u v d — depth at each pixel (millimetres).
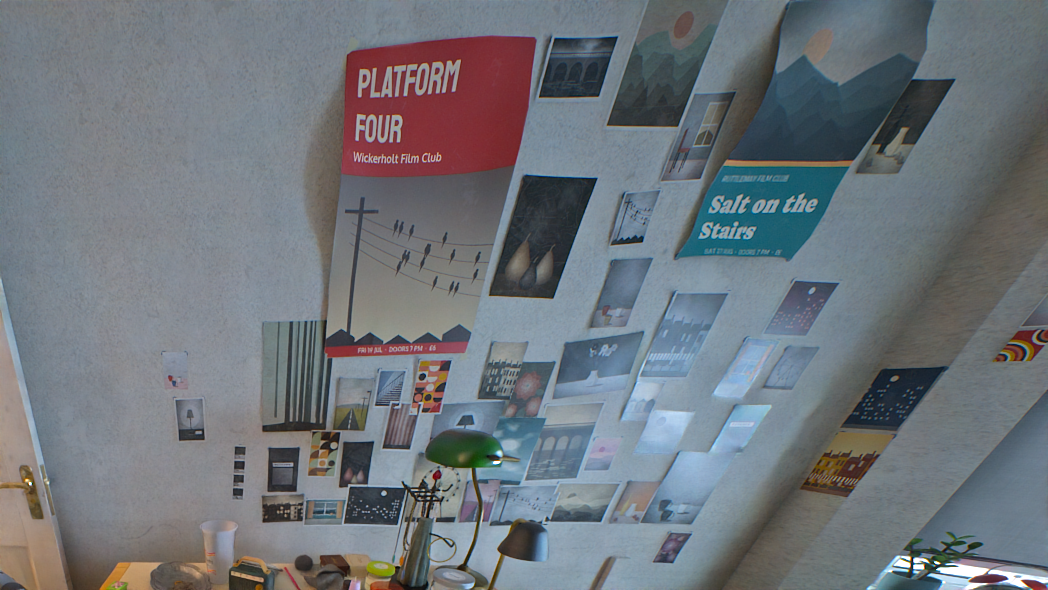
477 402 1162
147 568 1253
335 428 1210
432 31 828
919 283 994
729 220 945
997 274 910
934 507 1046
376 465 1264
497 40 823
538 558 863
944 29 801
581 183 928
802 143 877
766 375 1103
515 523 944
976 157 885
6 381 1073
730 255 967
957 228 943
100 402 1206
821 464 1183
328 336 1088
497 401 1158
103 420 1231
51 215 997
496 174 913
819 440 1178
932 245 959
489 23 820
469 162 915
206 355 1134
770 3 794
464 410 1174
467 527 1353
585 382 1127
